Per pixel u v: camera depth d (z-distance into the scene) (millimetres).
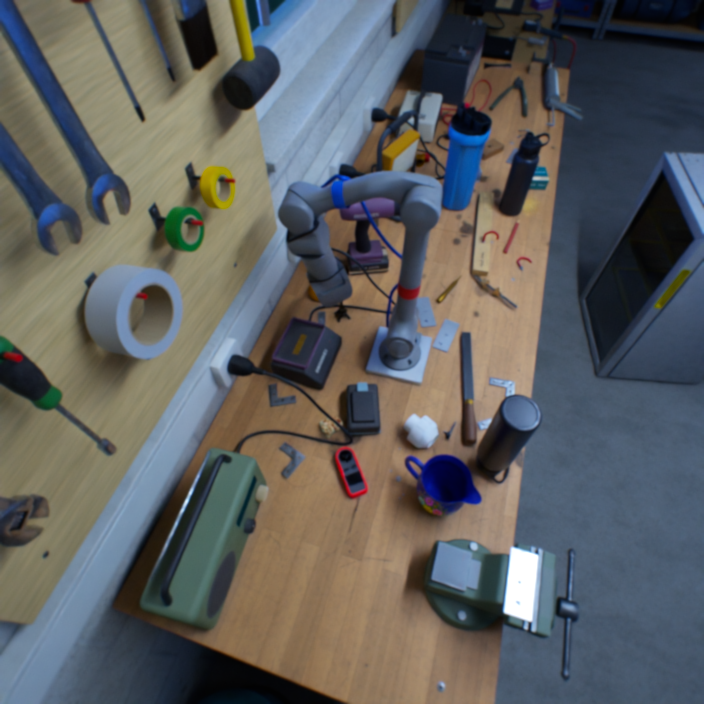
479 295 1293
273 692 1439
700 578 1695
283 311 1263
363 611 853
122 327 553
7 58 417
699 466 1937
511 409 803
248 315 1025
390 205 1168
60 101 420
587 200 2936
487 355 1177
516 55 2345
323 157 1288
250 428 1064
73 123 437
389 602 861
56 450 590
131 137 581
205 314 861
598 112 3538
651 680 1522
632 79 3831
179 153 677
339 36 1326
